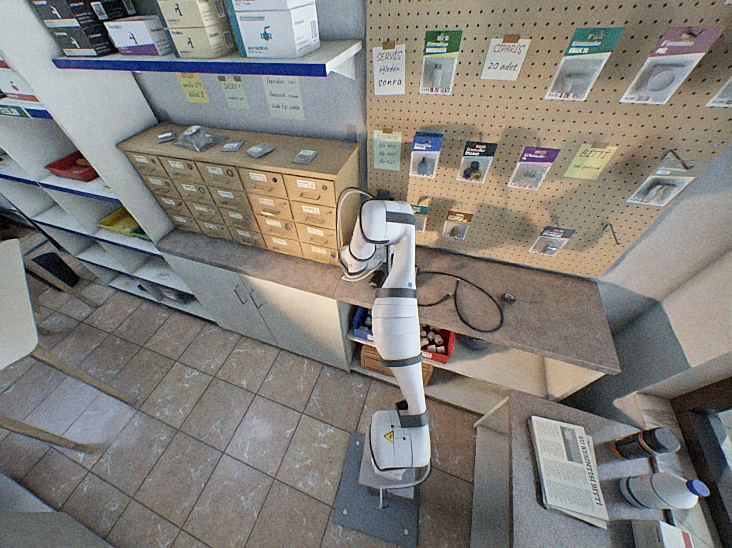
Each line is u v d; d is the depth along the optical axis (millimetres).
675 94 646
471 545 1191
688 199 801
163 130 1207
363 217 542
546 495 871
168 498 1426
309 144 1021
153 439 1614
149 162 1152
